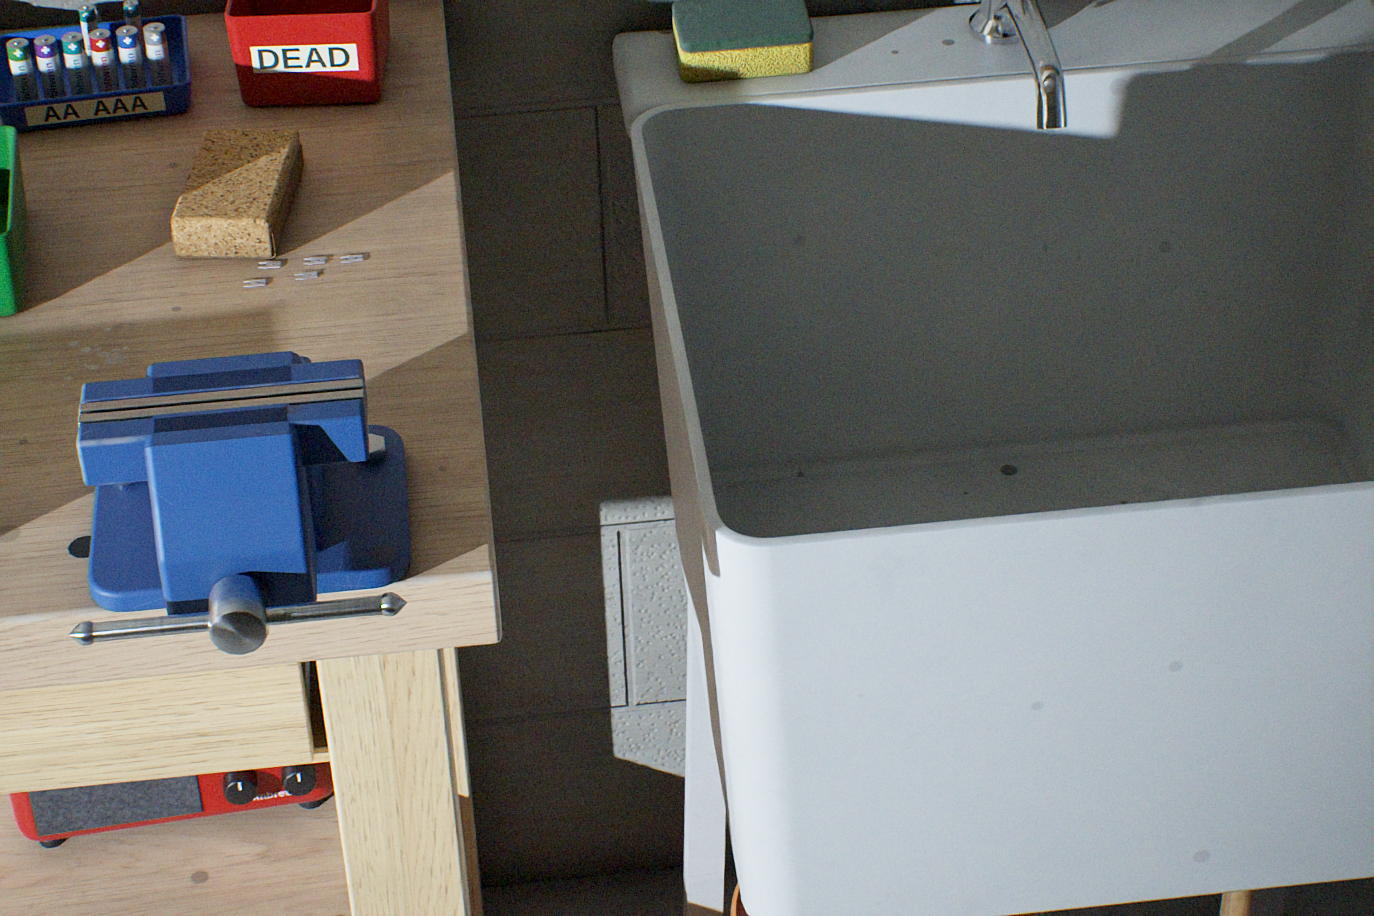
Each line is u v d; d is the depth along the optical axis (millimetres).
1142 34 1997
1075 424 2117
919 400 2089
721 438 2088
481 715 2408
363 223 1752
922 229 2009
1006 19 1943
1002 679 1640
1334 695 1682
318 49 1839
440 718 1592
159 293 1696
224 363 1417
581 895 2522
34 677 1481
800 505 2077
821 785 1681
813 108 1946
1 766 1590
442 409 1593
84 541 1506
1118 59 1969
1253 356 2101
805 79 1960
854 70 1968
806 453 2104
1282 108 1987
